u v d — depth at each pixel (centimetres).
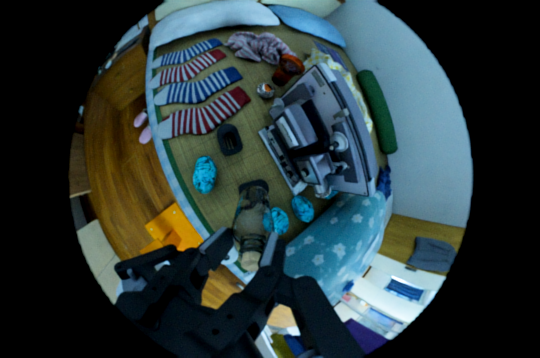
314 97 20.8
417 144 51.5
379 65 46.9
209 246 7.0
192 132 29.1
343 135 18.3
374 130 68.7
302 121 22.4
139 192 56.1
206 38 25.1
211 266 6.7
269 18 26.1
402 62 24.5
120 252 38.2
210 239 7.9
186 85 26.1
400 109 54.5
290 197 42.2
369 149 22.7
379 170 72.1
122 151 46.6
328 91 17.4
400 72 33.4
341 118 18.9
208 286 76.2
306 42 43.4
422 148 47.3
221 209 33.9
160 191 63.9
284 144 30.7
